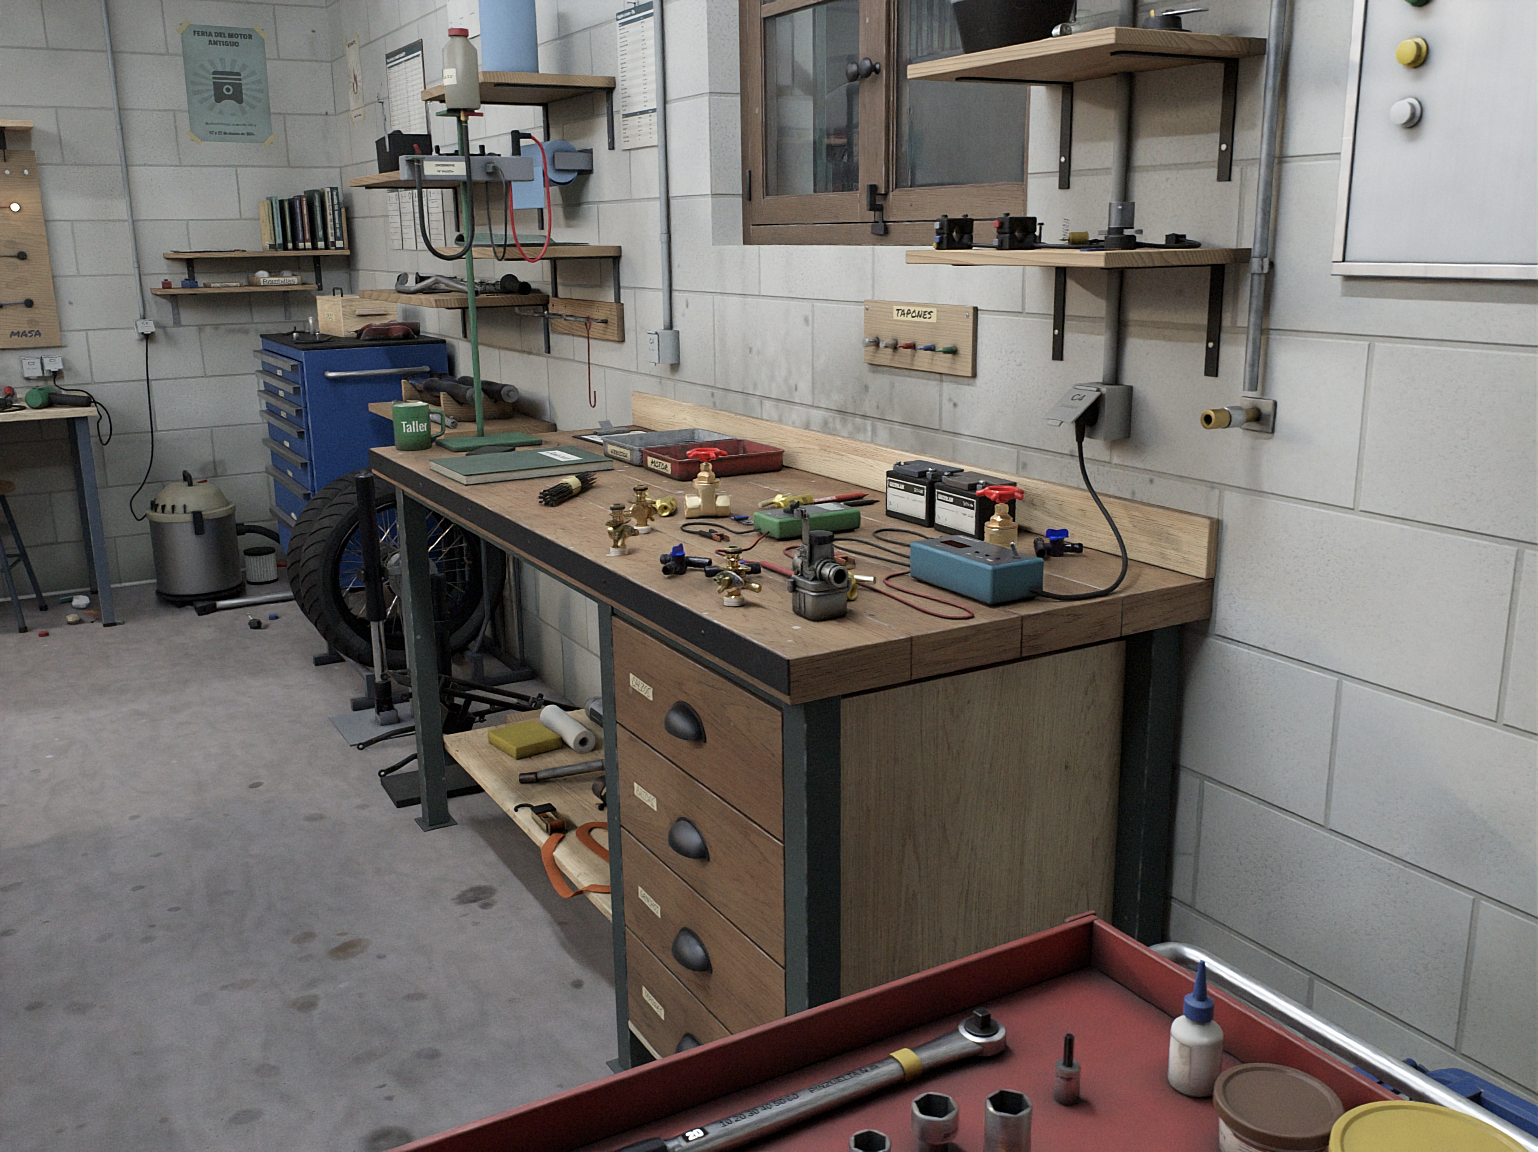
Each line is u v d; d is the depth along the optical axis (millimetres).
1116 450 1915
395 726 3803
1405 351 1507
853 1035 973
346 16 5111
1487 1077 1540
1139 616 1734
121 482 5329
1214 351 1735
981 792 1776
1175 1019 1008
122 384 5259
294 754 3624
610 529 1958
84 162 5043
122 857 3034
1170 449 1827
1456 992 1559
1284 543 1685
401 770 3505
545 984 2495
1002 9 1713
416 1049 2302
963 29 1784
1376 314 1532
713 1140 857
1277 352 1656
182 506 5002
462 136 2894
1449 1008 1570
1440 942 1569
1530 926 1470
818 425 2594
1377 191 1494
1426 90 1429
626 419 3369
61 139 4991
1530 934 1471
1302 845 1723
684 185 2936
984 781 1774
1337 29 1526
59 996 2479
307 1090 2195
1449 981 1565
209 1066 2263
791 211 2707
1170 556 1826
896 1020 991
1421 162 1445
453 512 2493
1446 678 1517
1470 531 1469
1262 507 1707
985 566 1657
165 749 3673
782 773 1614
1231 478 1743
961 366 2173
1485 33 1367
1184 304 1772
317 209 5312
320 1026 2373
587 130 3340
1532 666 1429
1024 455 2087
